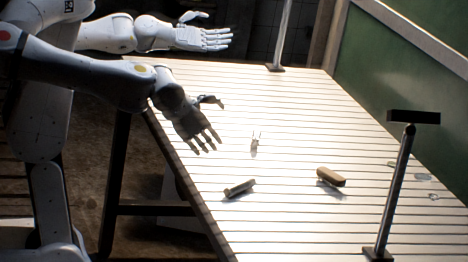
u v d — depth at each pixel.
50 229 2.815
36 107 2.621
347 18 3.786
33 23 2.240
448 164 3.135
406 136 2.293
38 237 2.830
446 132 3.150
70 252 2.823
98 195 4.205
